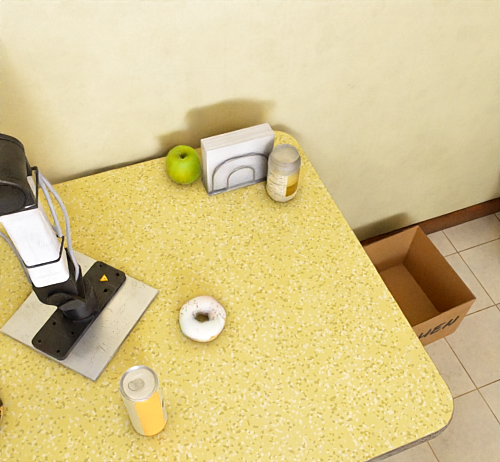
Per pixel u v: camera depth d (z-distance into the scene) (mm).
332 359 1071
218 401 1017
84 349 1056
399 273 2074
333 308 1133
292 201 1285
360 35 1319
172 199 1277
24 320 1085
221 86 1282
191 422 995
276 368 1057
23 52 1051
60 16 1026
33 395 1012
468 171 1962
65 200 1265
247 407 1013
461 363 1885
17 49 1043
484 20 1432
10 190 758
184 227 1234
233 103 1334
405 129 1652
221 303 1131
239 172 1274
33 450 959
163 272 1167
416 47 1416
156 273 1165
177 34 1141
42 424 984
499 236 2190
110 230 1222
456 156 1862
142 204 1266
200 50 1190
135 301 1117
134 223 1235
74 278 1001
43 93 1131
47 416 992
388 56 1404
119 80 1172
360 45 1343
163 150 1365
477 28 1445
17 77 1084
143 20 1091
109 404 1008
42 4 998
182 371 1047
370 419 1008
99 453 960
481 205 2169
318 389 1036
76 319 1068
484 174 2018
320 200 1290
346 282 1168
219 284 1155
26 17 1005
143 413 891
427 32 1391
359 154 1661
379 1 1265
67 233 969
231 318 1112
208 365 1056
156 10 1085
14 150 791
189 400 1017
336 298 1146
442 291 1924
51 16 1020
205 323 1070
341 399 1027
